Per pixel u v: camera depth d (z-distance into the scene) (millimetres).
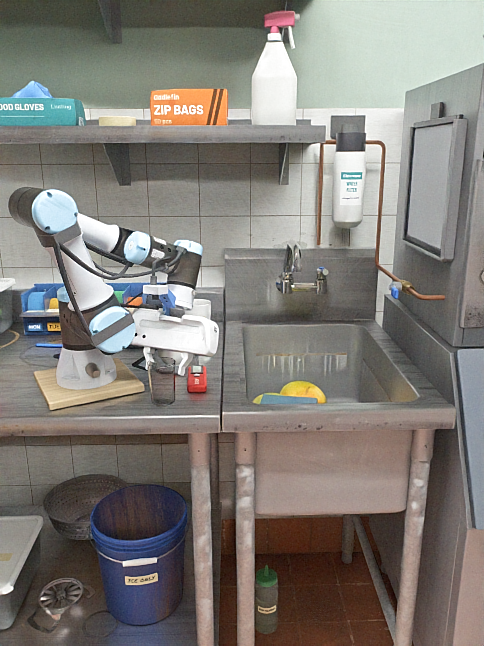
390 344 1511
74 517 1831
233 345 1507
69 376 1192
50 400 1130
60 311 1169
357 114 1612
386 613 1441
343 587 1880
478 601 1177
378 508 1219
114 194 1657
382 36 1555
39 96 1415
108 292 1063
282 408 1115
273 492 1199
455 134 1156
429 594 1350
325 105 1602
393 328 1627
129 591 1388
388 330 1680
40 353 1450
